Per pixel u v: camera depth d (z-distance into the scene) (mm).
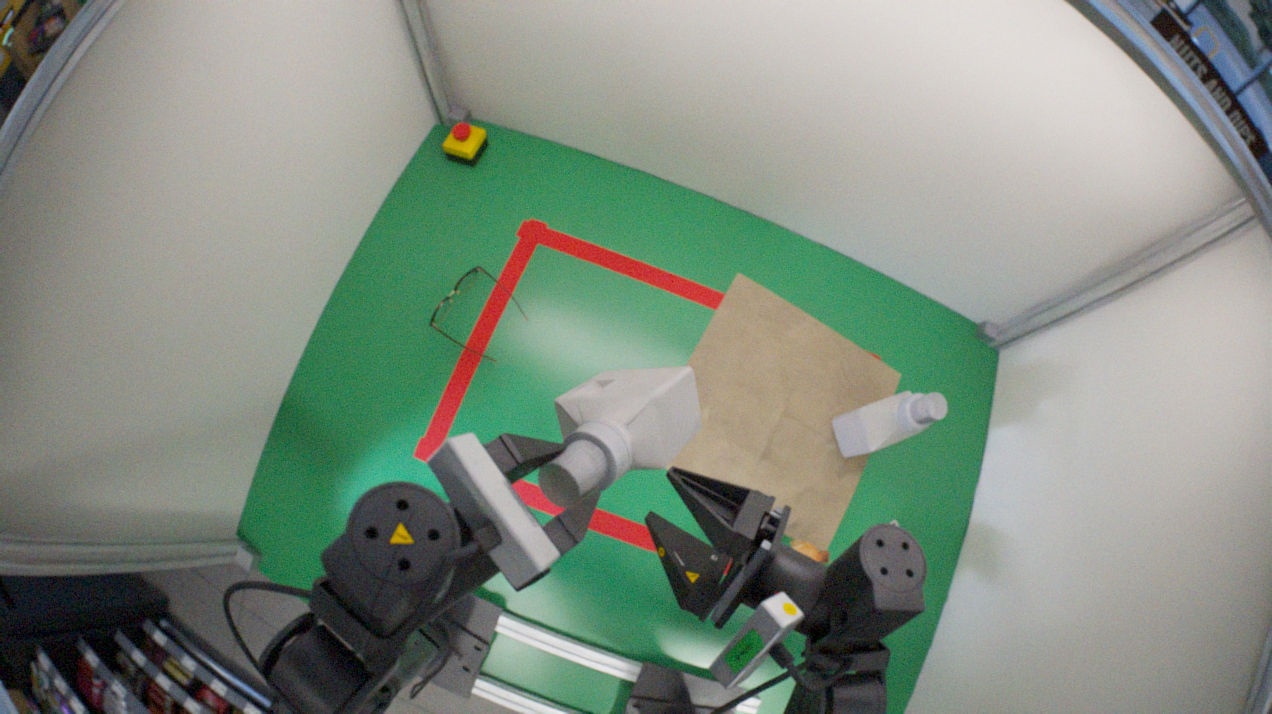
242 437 760
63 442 338
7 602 694
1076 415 727
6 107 1213
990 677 670
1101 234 624
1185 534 403
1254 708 136
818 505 921
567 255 985
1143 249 586
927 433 977
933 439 975
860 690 323
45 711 384
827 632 372
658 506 895
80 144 259
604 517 882
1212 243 433
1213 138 218
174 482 588
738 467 923
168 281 488
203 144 459
